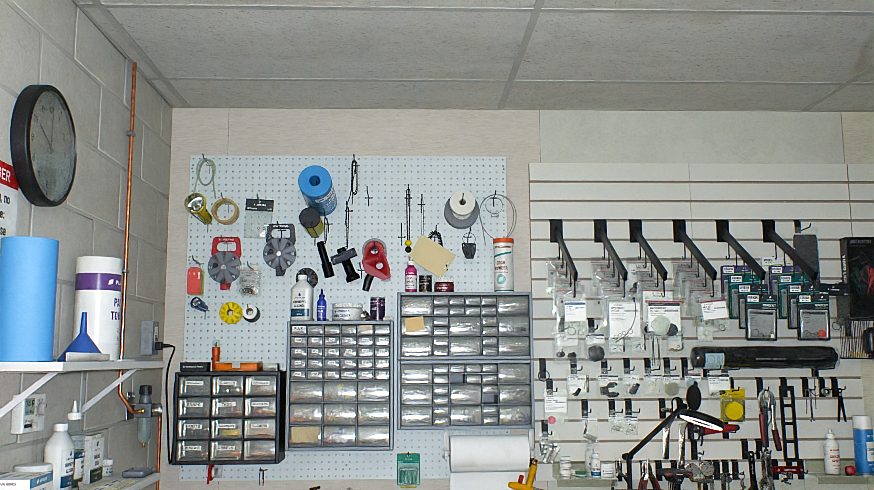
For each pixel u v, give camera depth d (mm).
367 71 2867
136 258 2831
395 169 3240
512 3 2326
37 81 2073
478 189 3242
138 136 2850
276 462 2921
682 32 2539
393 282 3181
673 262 3185
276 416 2942
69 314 2268
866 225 3283
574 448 3125
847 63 2815
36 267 1810
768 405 3115
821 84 3022
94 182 2449
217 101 3189
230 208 3196
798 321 2911
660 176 3278
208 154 3241
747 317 2890
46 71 2122
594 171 3270
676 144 3317
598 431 3137
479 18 2427
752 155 3323
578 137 3306
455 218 3160
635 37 2577
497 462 2938
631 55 2730
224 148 3246
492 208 3234
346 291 3170
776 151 3329
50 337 1831
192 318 3135
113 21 2427
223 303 3146
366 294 3171
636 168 3278
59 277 2200
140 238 2875
